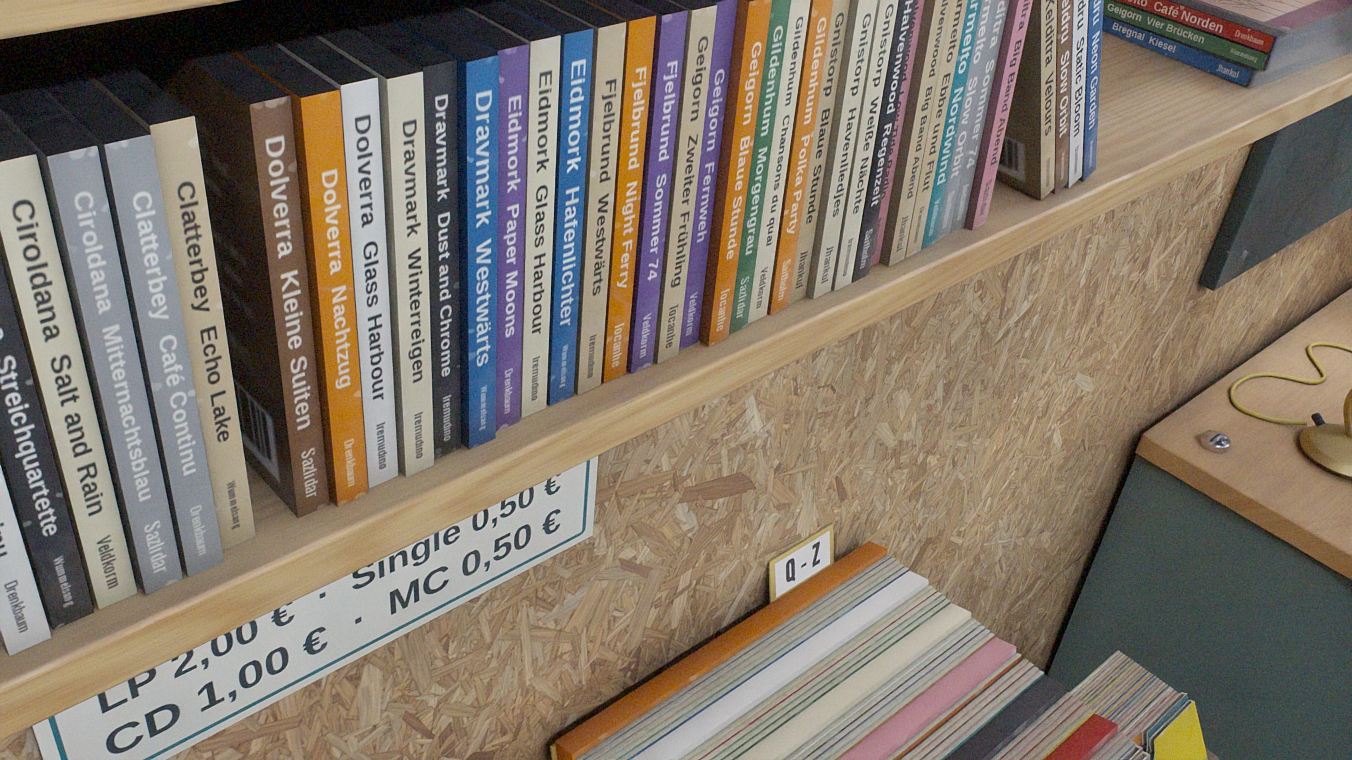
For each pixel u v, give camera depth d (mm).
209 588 322
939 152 480
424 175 313
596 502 709
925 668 873
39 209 251
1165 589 1388
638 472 723
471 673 709
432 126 310
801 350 463
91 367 276
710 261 417
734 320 441
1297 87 712
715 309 427
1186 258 1183
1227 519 1299
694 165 385
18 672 295
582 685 802
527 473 387
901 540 1047
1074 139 549
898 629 900
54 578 298
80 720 520
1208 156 647
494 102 317
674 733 804
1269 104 685
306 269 306
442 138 314
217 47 297
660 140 370
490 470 374
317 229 299
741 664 857
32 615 296
